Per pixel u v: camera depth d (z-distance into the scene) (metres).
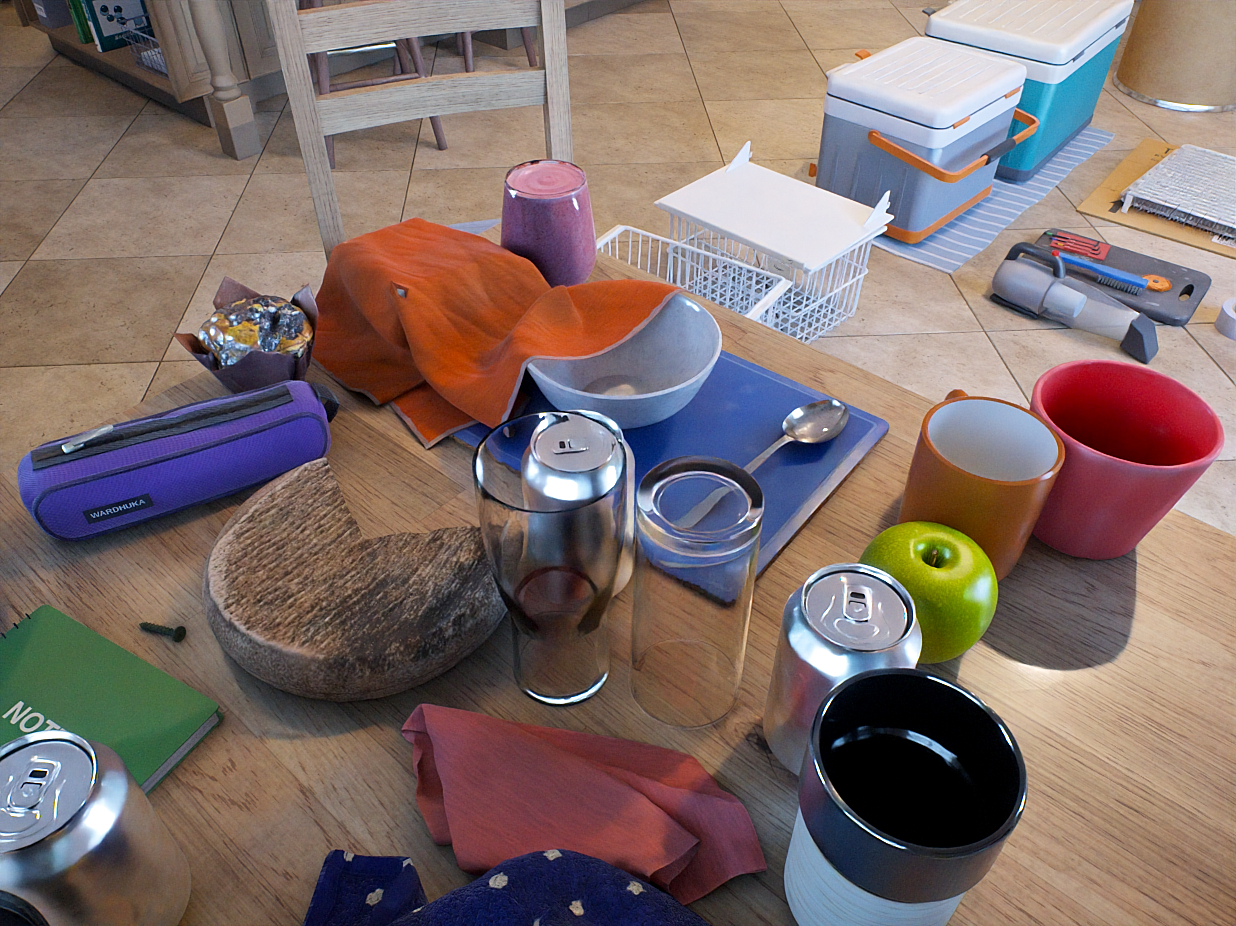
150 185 2.694
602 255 0.913
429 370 0.722
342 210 2.584
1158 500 0.569
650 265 2.370
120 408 1.950
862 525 0.647
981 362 2.068
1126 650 0.570
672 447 0.697
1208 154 2.727
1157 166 2.672
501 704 0.542
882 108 2.273
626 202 2.619
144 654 0.567
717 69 3.362
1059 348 2.108
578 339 0.719
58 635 0.563
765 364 0.783
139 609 0.593
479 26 1.366
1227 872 0.470
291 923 0.452
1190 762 0.515
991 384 2.010
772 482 0.669
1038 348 2.108
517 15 1.369
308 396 0.668
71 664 0.548
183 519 0.651
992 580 0.530
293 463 0.672
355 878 0.464
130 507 0.623
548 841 0.471
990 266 2.367
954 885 0.364
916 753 0.428
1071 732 0.528
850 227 2.016
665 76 3.312
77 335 2.144
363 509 0.658
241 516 0.603
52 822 0.372
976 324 2.177
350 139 2.925
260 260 2.388
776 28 3.684
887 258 2.396
